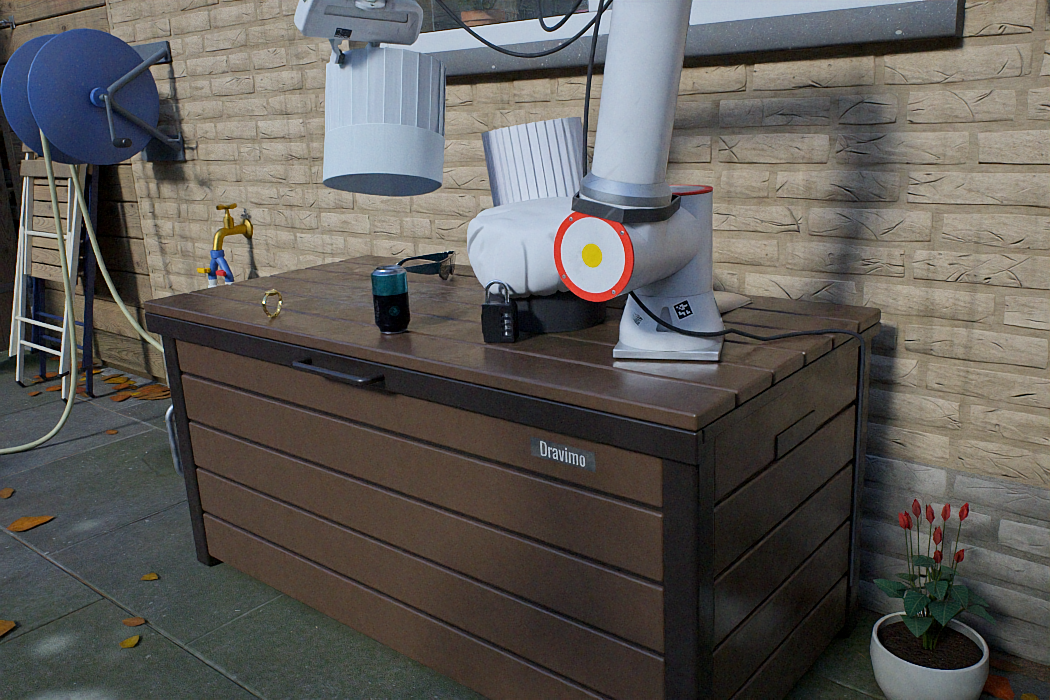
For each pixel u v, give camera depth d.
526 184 1.556
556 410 1.168
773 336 1.309
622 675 1.237
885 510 1.616
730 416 1.096
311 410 1.588
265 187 2.616
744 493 1.194
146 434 2.830
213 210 2.821
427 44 2.187
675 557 1.123
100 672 1.620
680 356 1.231
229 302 1.781
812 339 1.306
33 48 2.674
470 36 2.094
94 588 1.920
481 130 2.026
